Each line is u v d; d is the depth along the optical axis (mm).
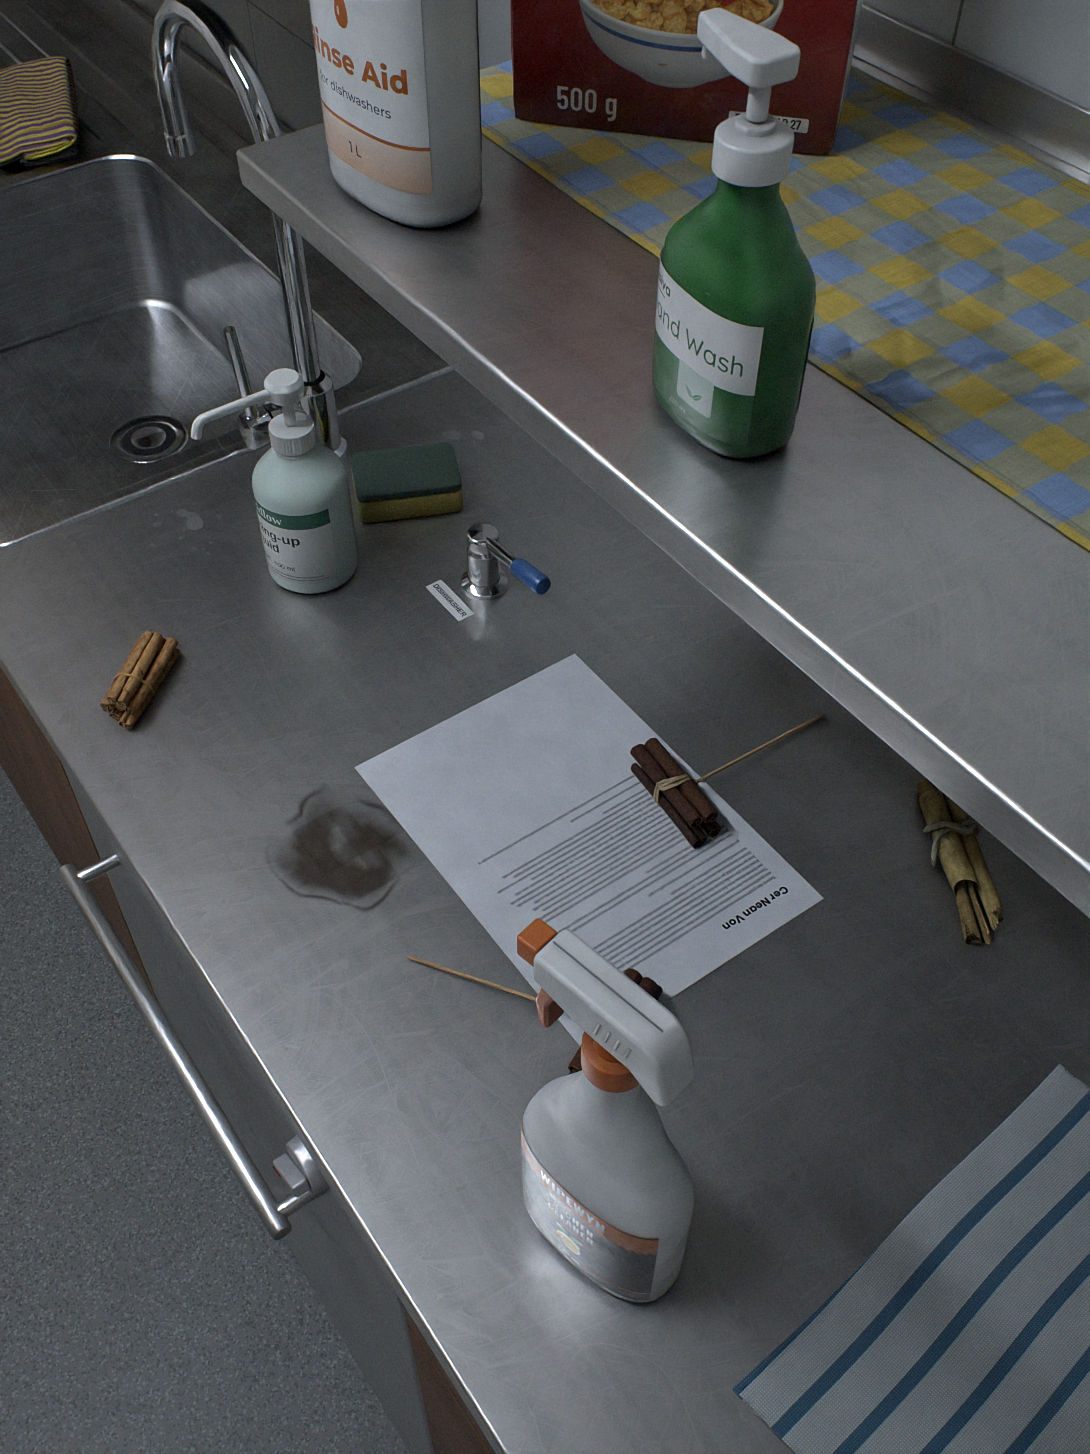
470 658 1144
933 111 841
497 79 869
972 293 712
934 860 994
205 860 1012
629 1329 796
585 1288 811
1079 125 783
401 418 1358
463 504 1273
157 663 1116
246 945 964
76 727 1097
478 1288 811
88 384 1711
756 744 1082
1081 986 940
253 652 1150
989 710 527
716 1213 839
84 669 1139
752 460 626
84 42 1903
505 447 1327
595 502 1274
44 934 2035
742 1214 839
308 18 1484
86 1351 1655
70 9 1968
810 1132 873
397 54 686
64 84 1736
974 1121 877
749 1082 895
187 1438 1593
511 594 1194
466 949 961
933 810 1014
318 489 1119
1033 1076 897
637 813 1037
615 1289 793
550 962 641
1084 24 760
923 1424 761
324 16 708
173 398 1691
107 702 1087
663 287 607
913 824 1030
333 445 1306
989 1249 822
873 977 945
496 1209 841
